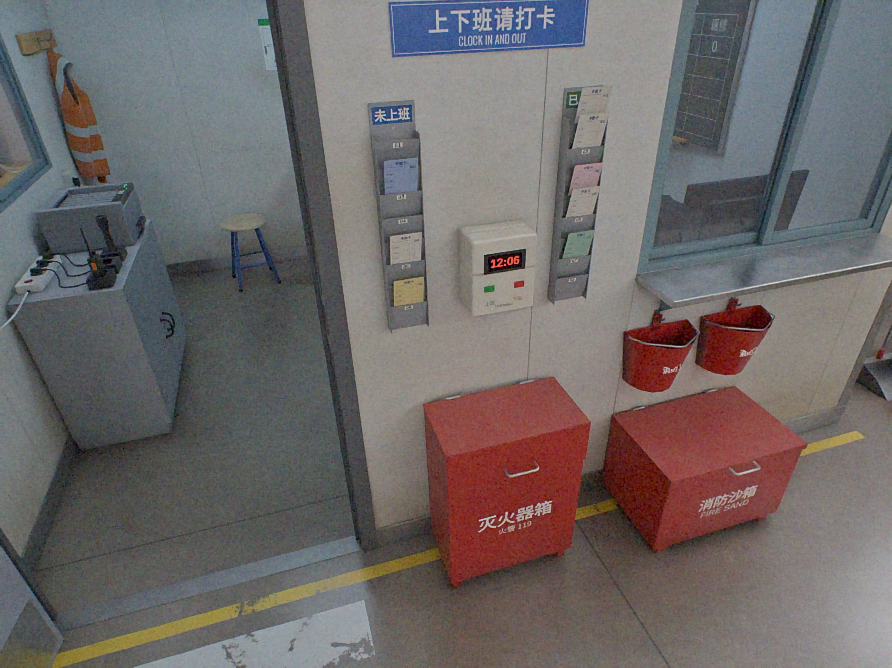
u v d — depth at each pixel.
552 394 1.840
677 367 1.941
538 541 1.959
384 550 2.121
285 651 1.803
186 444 2.652
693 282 1.797
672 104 1.587
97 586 2.020
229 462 2.542
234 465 2.525
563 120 1.495
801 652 1.761
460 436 1.678
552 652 1.780
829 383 2.503
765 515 2.187
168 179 3.927
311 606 1.934
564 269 1.709
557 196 1.603
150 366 2.521
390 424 1.856
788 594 1.929
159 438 2.693
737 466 1.923
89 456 2.598
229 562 2.092
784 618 1.856
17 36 2.803
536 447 1.703
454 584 1.963
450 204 1.531
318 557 2.097
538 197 1.604
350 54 1.275
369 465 1.919
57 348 2.357
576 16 1.379
